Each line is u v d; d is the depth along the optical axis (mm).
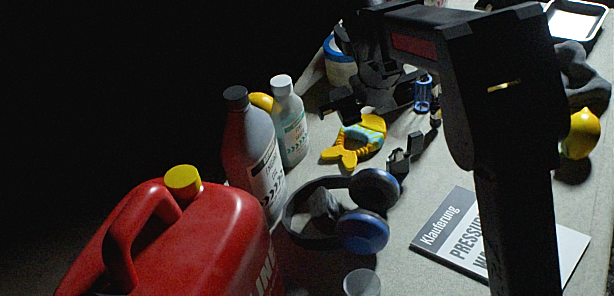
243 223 652
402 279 821
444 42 452
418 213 901
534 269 510
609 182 898
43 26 2481
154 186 607
